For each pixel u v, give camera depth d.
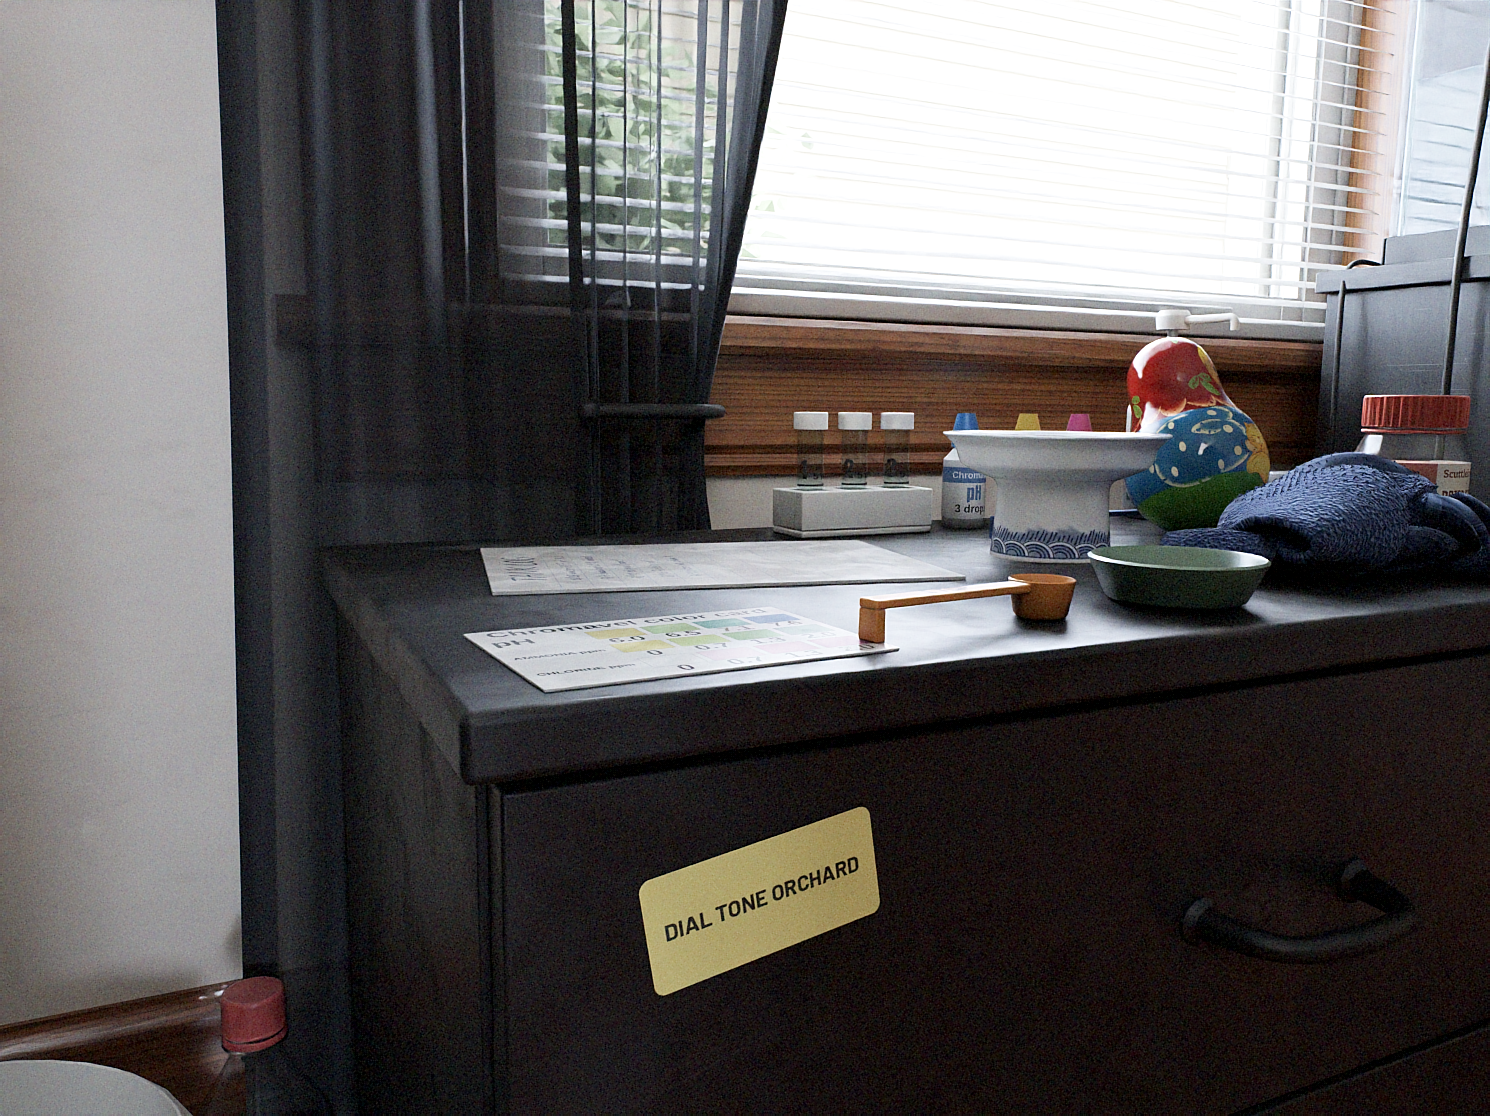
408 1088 0.509
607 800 0.343
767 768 0.366
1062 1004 0.439
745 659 0.374
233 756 0.763
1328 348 1.038
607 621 0.437
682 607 0.475
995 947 0.420
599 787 0.341
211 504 0.737
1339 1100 0.527
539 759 0.321
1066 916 0.434
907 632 0.428
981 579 0.561
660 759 0.339
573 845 0.340
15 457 0.686
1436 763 0.526
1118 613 0.472
